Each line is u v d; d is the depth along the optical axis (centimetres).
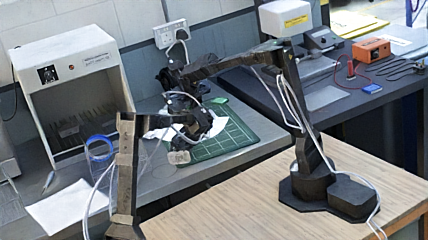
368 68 214.6
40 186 181.4
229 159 173.7
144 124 122.8
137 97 229.5
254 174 164.9
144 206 250.4
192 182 170.9
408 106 243.1
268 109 201.8
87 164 188.8
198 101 172.4
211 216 150.2
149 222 153.3
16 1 195.8
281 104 201.1
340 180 144.3
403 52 254.9
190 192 175.6
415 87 197.2
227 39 237.6
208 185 175.7
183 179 169.0
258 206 150.1
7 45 200.2
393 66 210.9
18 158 203.7
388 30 284.2
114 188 171.0
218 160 173.9
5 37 198.9
